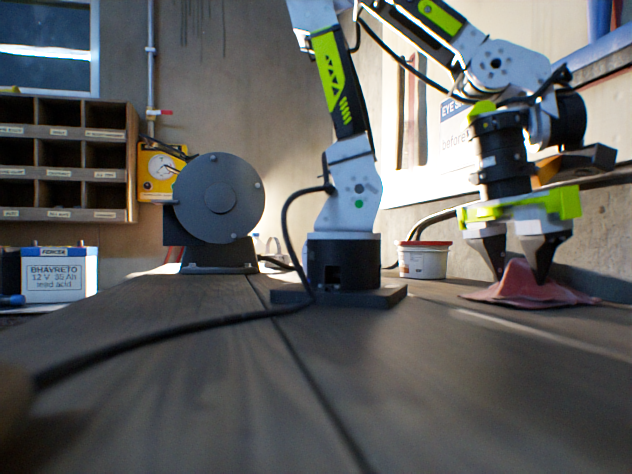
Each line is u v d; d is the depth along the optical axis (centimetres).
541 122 47.8
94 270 152.6
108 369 23.7
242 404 18.8
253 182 84.6
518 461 14.2
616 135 52.0
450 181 90.1
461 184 85.9
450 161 89.3
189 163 82.2
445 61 54.3
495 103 54.2
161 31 181.2
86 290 143.3
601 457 14.5
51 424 16.6
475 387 21.4
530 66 47.3
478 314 43.6
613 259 54.6
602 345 30.3
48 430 16.1
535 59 47.2
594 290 57.4
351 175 50.5
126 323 36.7
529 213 45.4
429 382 22.1
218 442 15.2
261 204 85.0
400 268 86.3
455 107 87.5
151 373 23.0
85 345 29.0
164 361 25.3
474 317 41.2
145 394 19.9
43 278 140.2
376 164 139.4
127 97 179.2
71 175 157.2
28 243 173.2
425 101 101.4
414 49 107.3
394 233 124.6
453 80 54.2
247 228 84.6
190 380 21.9
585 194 58.9
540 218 44.1
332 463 13.8
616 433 16.3
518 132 48.7
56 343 29.5
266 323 37.2
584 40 56.7
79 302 48.8
